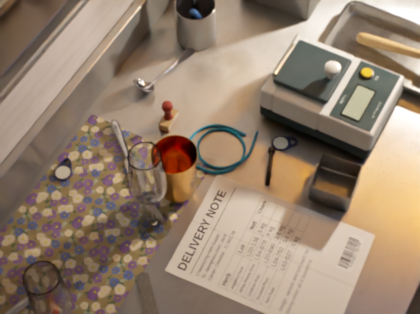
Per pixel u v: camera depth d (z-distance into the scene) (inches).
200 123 61.63
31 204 58.04
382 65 64.27
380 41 64.13
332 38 65.63
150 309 53.43
